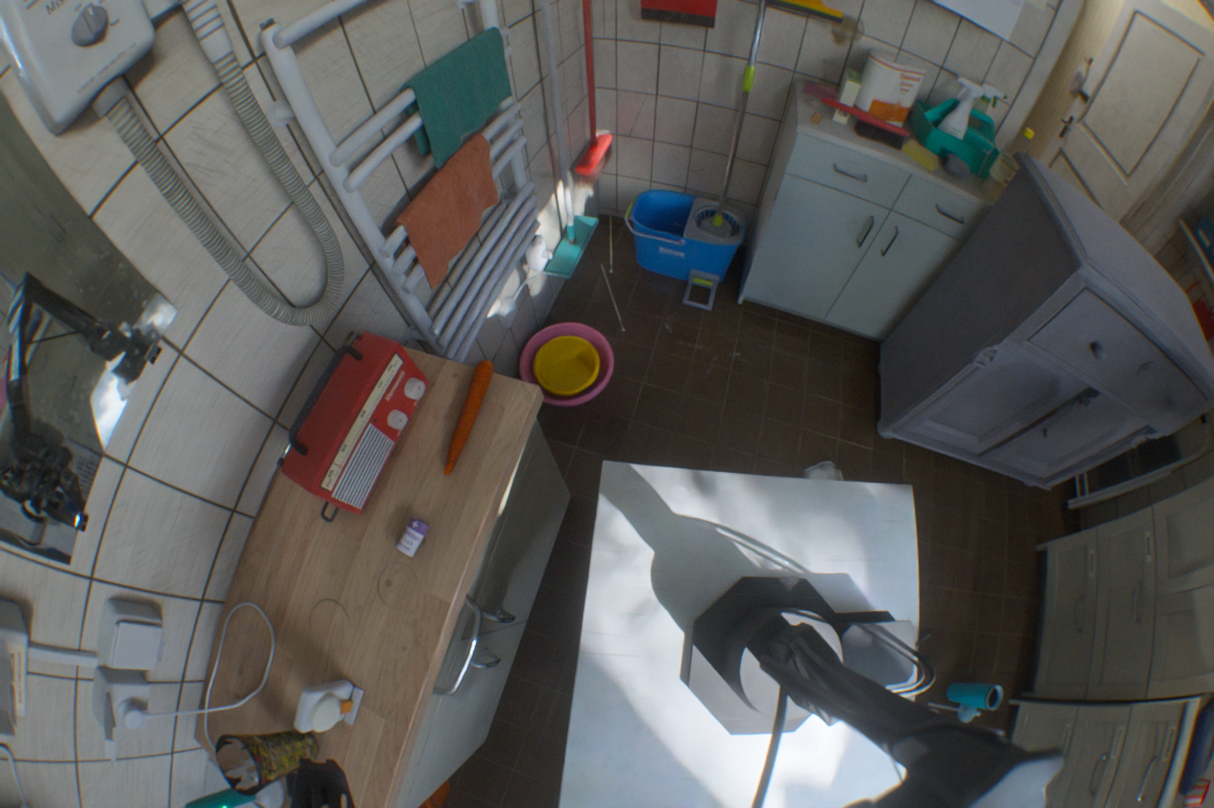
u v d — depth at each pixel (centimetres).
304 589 46.3
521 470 71.2
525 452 70.9
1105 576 71.9
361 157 53.9
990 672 97.2
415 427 57.0
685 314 165.9
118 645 21.5
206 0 15.0
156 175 21.5
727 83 118.2
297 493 52.4
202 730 33.5
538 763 97.2
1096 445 87.5
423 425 57.2
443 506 52.1
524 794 92.1
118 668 22.3
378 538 50.0
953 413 114.8
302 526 50.2
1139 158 60.8
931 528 124.8
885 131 88.2
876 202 103.2
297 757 31.2
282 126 37.3
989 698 80.9
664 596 48.4
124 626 23.1
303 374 56.9
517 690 107.7
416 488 53.1
